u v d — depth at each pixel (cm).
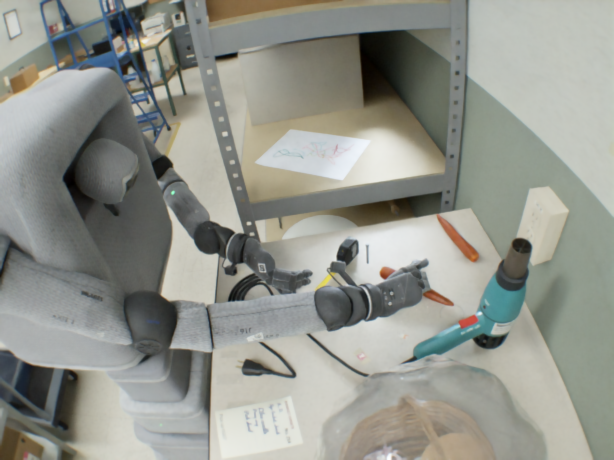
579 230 49.6
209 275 210.4
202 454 100.7
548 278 60.2
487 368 59.9
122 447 130.5
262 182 104.6
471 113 84.2
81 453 125.6
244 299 80.4
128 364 57.2
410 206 151.8
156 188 77.1
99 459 124.4
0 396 124.9
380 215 149.2
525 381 55.9
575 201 49.9
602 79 37.9
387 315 64.0
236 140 331.0
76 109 48.0
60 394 132.5
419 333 68.5
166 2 510.7
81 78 54.8
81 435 133.3
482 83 75.1
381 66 161.9
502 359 60.5
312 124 127.9
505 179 73.4
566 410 48.9
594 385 44.1
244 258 77.7
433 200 125.2
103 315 43.0
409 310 73.0
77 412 143.2
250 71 120.7
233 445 54.9
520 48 56.7
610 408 38.7
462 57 78.6
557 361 56.5
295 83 125.2
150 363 82.5
